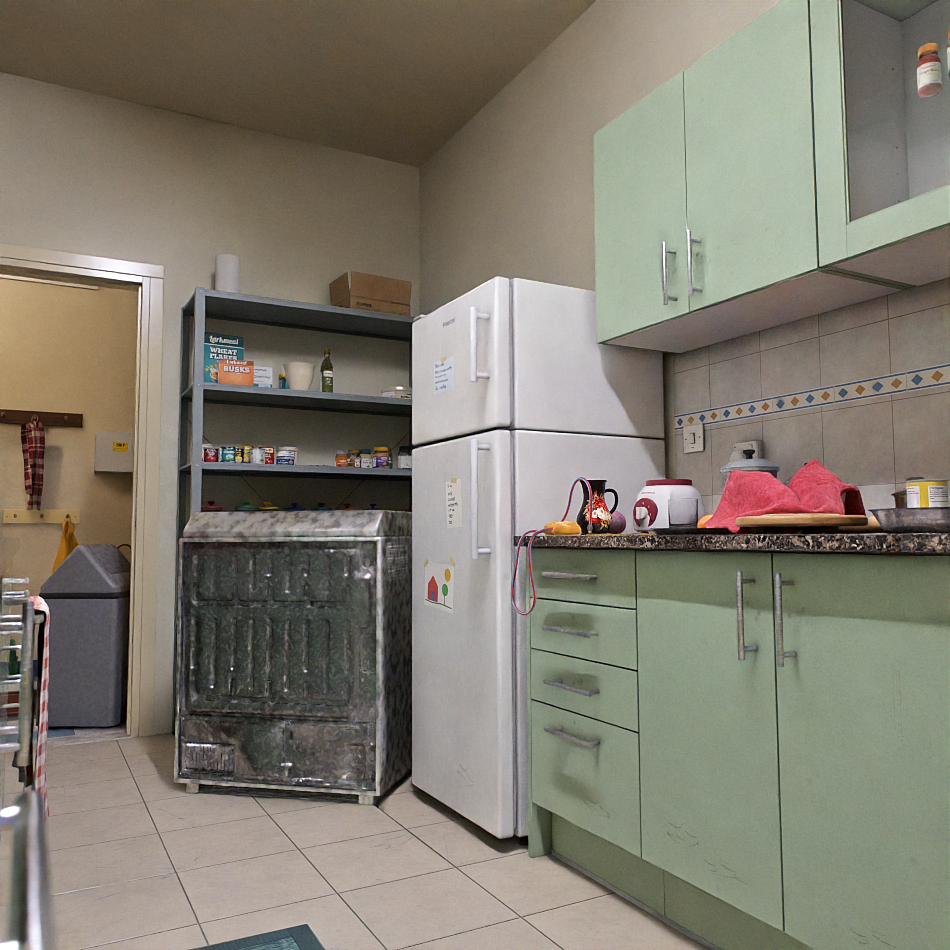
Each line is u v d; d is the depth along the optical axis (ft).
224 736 9.256
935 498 5.508
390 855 7.487
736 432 7.954
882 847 4.413
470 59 11.509
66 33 10.871
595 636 6.682
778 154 6.266
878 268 5.935
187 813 8.655
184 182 12.876
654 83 9.232
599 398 8.356
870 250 5.569
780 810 5.024
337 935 5.989
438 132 13.584
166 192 12.736
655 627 6.051
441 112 12.943
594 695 6.669
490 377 7.890
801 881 4.860
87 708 12.481
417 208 14.796
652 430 8.659
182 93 12.353
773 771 5.065
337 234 14.032
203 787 9.341
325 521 9.268
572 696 6.934
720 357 8.170
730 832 5.354
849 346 6.883
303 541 9.288
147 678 12.094
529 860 7.356
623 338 8.005
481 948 5.790
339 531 9.123
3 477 17.285
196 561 9.532
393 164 14.627
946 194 5.098
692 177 7.083
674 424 8.771
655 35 9.243
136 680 12.049
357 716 9.002
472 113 12.979
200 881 6.942
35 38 10.976
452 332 8.636
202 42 11.083
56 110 12.072
